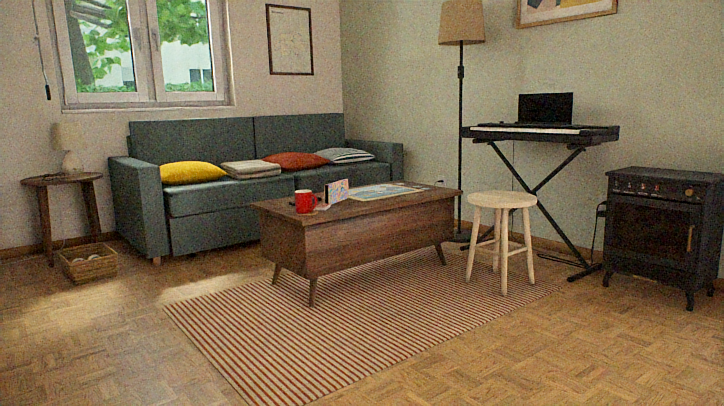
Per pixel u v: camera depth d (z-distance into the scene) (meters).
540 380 1.616
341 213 2.177
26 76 3.042
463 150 3.442
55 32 3.191
